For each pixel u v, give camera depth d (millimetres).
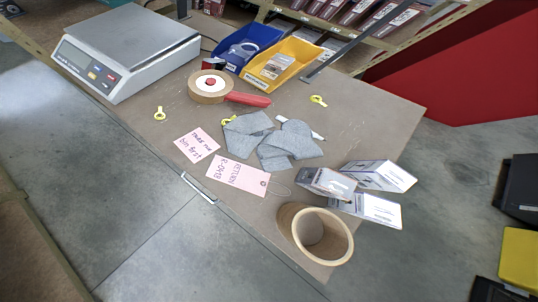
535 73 864
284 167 336
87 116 1372
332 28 1073
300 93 436
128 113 405
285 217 272
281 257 914
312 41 1244
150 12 457
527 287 795
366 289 850
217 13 1558
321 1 1020
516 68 883
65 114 1383
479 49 895
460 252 924
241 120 374
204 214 1018
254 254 921
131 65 352
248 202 307
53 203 1049
